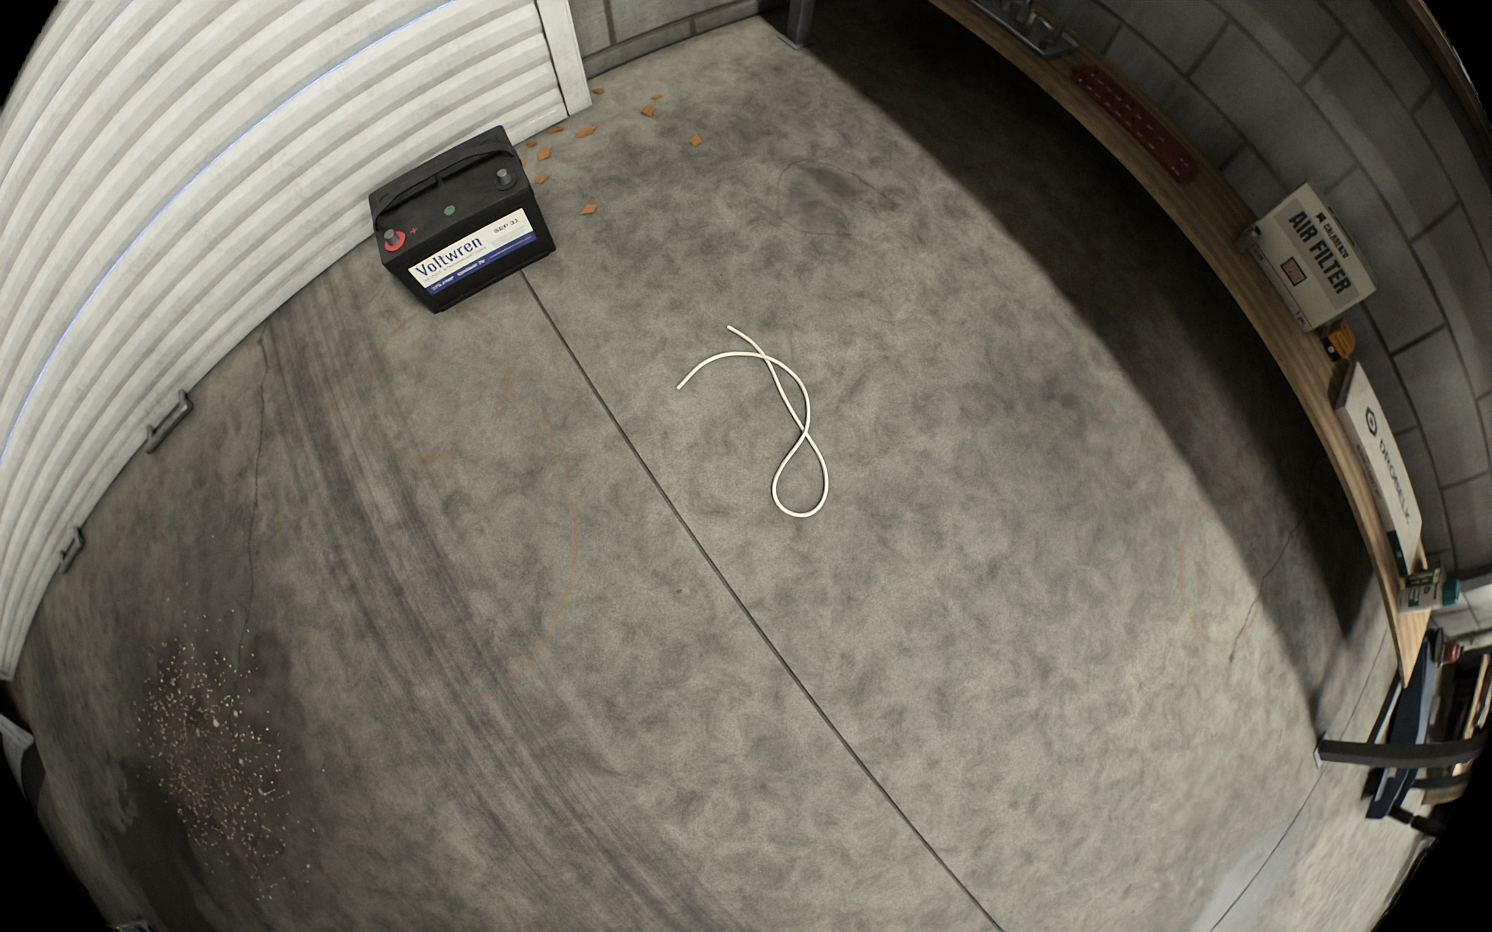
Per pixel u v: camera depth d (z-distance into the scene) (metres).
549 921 0.580
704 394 0.822
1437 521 0.574
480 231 0.741
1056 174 1.000
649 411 0.811
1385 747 0.441
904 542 0.770
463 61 0.733
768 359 0.832
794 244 0.905
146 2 0.240
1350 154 0.537
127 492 0.712
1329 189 0.631
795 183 0.945
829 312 0.870
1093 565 0.766
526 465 0.780
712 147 0.965
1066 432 0.829
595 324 0.849
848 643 0.726
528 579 0.733
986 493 0.795
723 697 0.700
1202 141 0.868
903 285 0.892
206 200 0.567
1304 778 0.626
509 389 0.813
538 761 0.659
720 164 0.952
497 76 0.805
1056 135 1.040
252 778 0.591
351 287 0.859
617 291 0.867
